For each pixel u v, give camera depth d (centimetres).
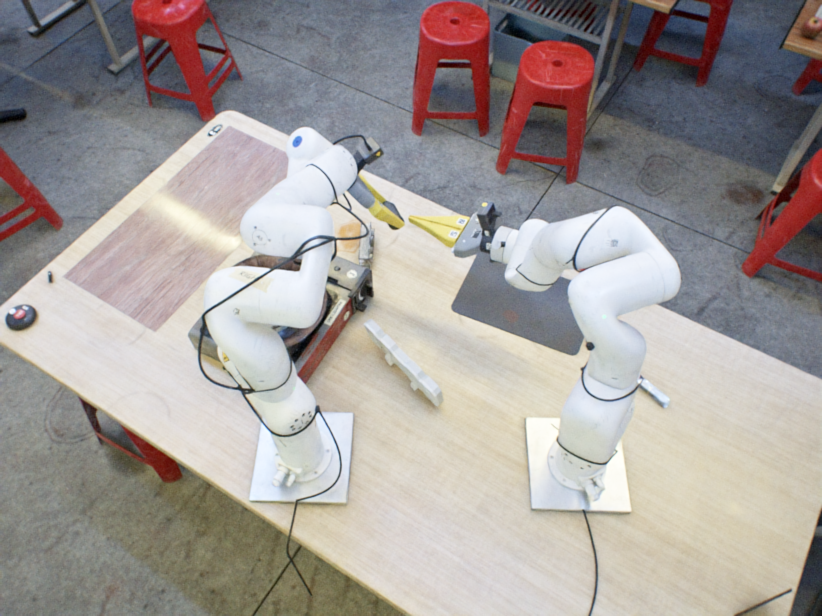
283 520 146.8
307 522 146.5
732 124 318.6
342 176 125.1
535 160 292.3
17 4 371.8
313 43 353.2
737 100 327.2
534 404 160.9
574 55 274.9
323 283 107.7
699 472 151.9
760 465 152.7
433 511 147.6
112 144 314.7
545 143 313.1
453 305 175.8
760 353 167.8
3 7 370.4
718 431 157.0
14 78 339.5
